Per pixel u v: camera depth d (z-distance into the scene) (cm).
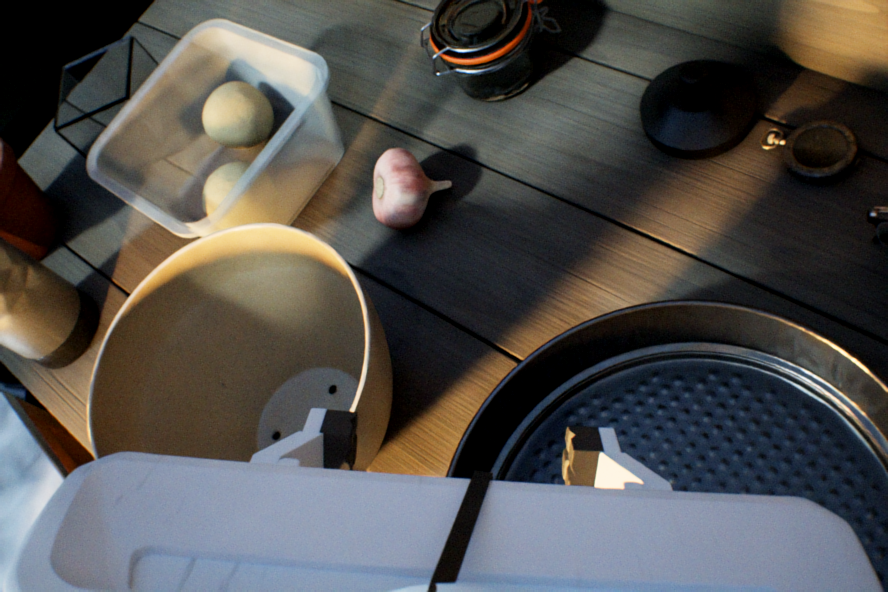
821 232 49.5
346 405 54.7
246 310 54.5
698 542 19.2
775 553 18.9
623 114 58.3
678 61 58.7
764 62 56.3
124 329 49.9
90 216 72.6
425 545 18.7
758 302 49.0
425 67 66.8
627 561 18.5
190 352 53.8
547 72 62.3
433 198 60.5
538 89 61.8
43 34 140.6
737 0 53.3
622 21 62.1
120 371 49.8
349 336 53.8
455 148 61.9
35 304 60.1
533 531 19.4
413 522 19.5
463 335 54.7
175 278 51.1
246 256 51.5
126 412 49.6
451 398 52.9
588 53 61.8
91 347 65.4
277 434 56.0
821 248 49.1
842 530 19.8
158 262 67.1
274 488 20.4
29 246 70.2
